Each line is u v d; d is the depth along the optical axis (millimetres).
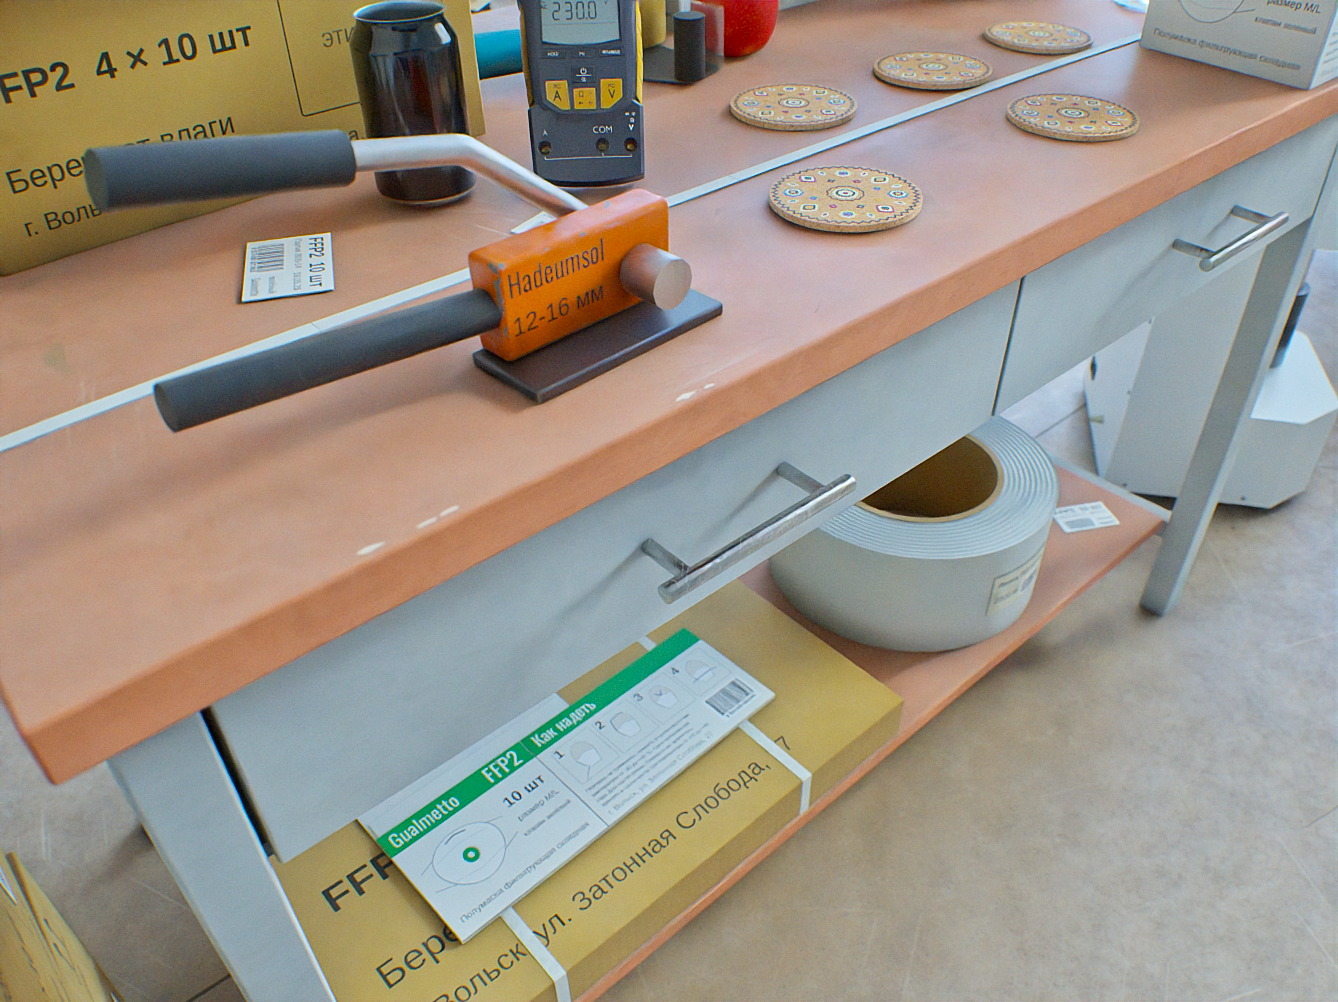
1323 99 897
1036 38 980
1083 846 1221
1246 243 890
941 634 1229
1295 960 1103
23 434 493
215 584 413
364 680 496
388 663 501
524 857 968
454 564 456
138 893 1183
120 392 521
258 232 670
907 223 672
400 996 873
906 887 1183
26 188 613
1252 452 1619
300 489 460
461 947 907
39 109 597
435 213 691
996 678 1424
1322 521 1675
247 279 614
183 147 399
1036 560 1236
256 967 542
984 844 1225
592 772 1040
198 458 479
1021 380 820
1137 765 1310
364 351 464
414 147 468
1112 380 1734
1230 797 1270
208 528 440
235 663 403
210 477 468
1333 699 1386
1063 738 1344
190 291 608
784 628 1200
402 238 661
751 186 722
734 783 1035
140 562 424
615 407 509
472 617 525
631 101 701
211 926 505
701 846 981
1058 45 962
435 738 551
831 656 1166
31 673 377
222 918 508
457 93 661
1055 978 1098
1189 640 1475
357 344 461
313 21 680
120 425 501
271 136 425
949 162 752
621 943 934
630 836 990
